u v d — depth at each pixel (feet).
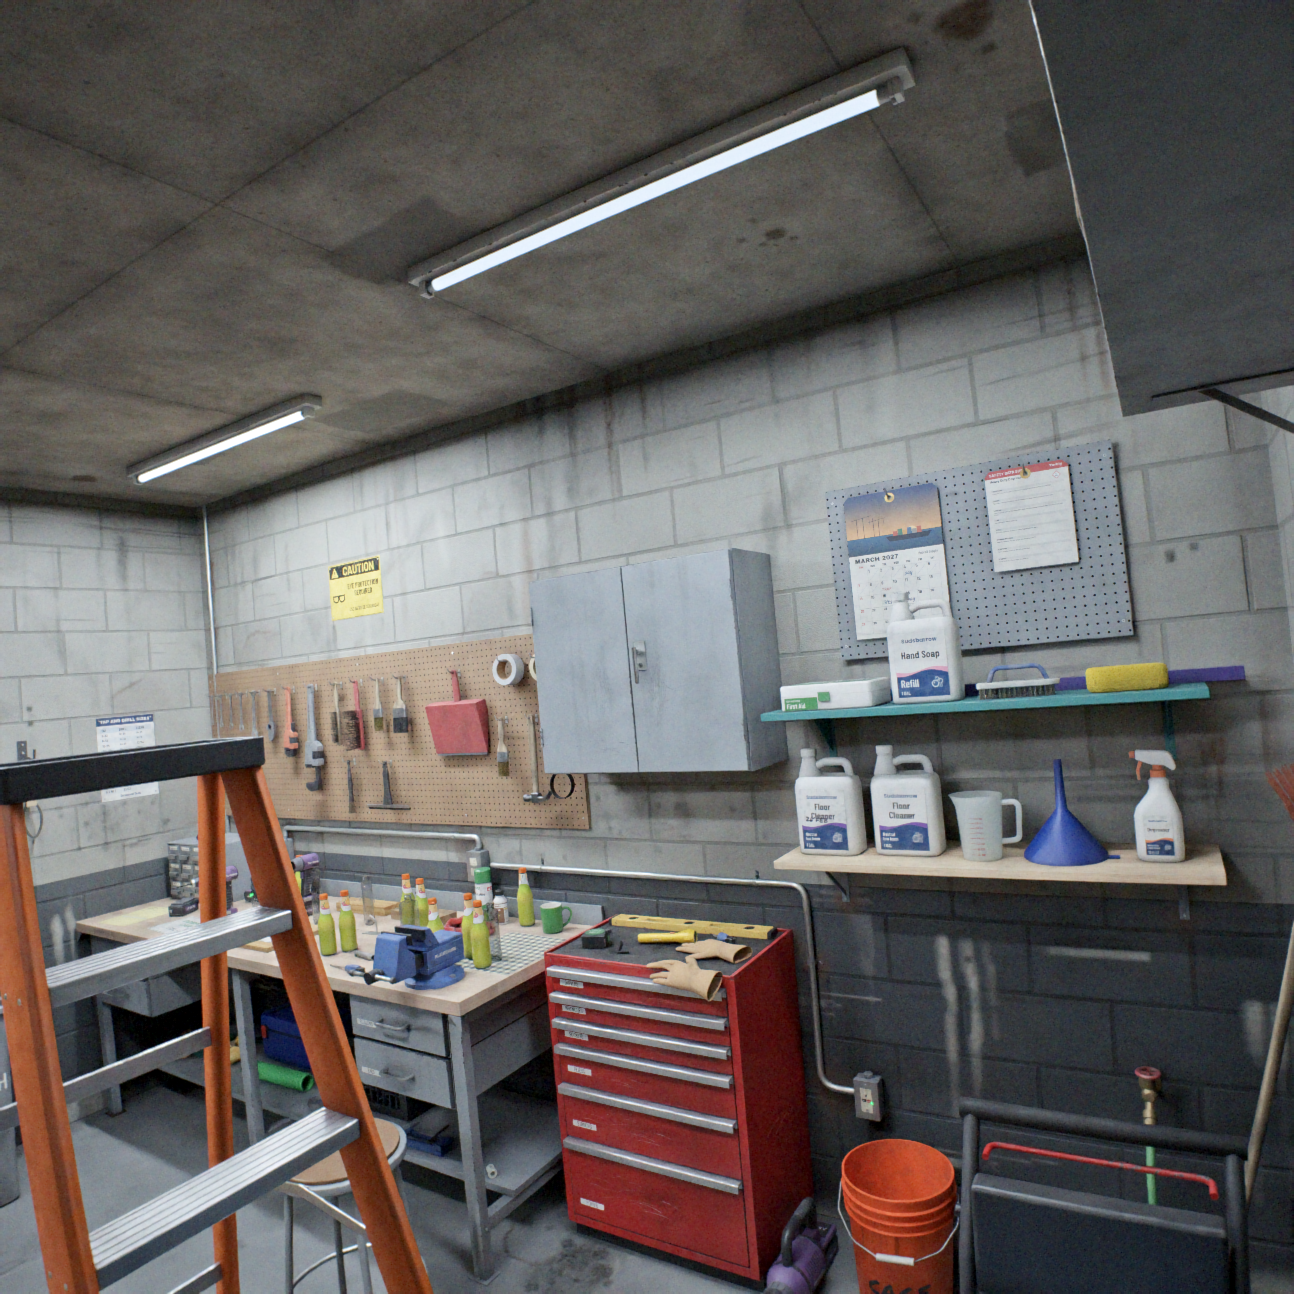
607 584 8.923
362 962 9.541
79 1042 12.245
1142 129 1.633
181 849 13.291
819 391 8.685
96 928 11.980
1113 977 7.329
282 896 4.119
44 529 12.567
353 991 8.927
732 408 9.211
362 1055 9.029
